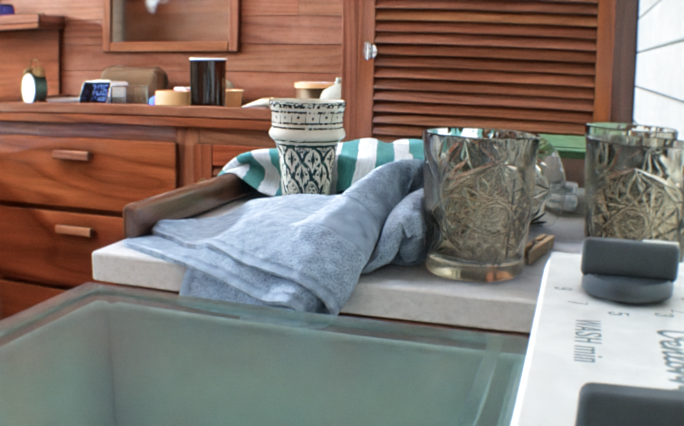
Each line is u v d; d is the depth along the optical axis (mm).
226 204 829
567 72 1559
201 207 767
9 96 2731
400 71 1672
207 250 589
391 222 570
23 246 2237
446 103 1649
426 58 1653
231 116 1956
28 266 2244
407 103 1683
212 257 579
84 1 2591
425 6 1626
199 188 761
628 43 1529
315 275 531
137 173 2070
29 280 2278
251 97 2463
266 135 1960
